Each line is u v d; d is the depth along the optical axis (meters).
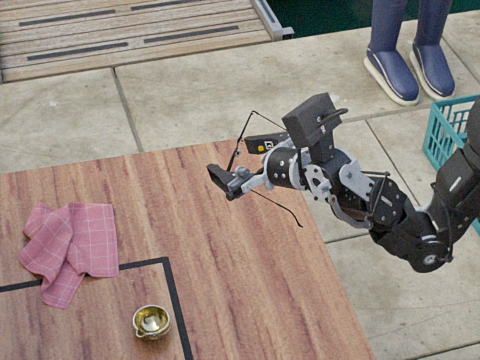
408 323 2.457
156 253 1.657
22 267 1.621
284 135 1.327
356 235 2.693
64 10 3.507
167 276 1.617
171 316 1.553
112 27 3.434
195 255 1.656
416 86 3.133
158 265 1.636
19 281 1.597
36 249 1.619
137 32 3.416
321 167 1.174
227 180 1.252
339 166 1.183
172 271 1.627
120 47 3.342
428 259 1.309
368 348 1.519
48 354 1.487
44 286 1.574
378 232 1.277
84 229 1.682
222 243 1.680
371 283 2.555
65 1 3.554
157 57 3.307
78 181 1.787
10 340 1.505
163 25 3.456
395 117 3.100
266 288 1.606
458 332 2.441
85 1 3.559
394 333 2.431
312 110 1.153
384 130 3.047
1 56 3.278
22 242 1.665
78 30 3.412
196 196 1.769
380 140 3.011
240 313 1.563
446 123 2.775
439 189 1.289
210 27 3.458
